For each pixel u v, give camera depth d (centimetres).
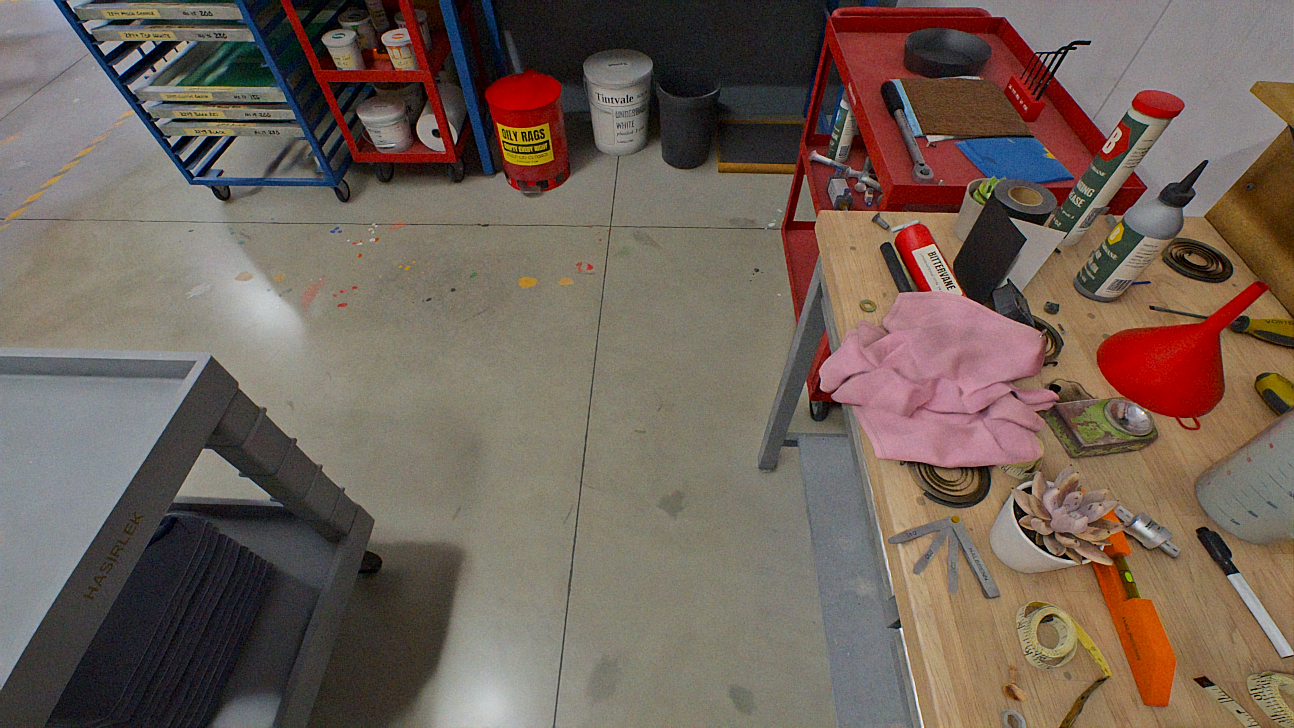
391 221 244.3
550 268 224.7
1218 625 58.8
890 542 64.5
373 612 146.7
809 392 166.4
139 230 243.0
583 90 287.4
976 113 127.8
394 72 213.1
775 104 289.2
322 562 132.1
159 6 186.8
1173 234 76.4
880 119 129.3
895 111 127.3
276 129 220.1
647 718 131.7
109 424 88.3
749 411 183.0
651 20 259.9
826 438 153.6
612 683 136.2
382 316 210.4
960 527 65.0
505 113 226.5
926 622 59.4
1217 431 72.9
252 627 123.6
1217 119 103.1
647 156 271.3
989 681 56.0
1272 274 87.4
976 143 121.6
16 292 220.7
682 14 257.4
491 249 232.1
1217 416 74.3
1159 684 53.7
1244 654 57.1
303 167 270.2
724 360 195.7
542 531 159.6
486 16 254.1
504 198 252.8
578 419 182.0
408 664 139.2
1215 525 65.4
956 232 96.5
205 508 138.5
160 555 105.1
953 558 63.3
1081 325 84.2
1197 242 94.1
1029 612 59.9
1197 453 71.0
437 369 194.9
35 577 73.9
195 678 108.9
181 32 193.0
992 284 82.0
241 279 223.6
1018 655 57.4
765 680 136.2
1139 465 70.1
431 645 141.8
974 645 58.0
